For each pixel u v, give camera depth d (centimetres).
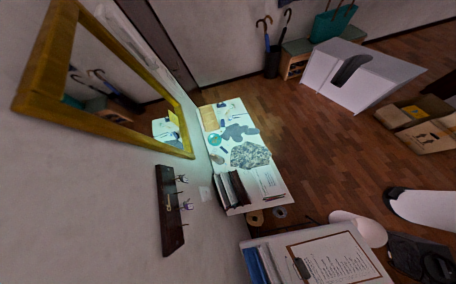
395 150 147.2
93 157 24.5
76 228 18.7
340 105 180.6
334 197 138.4
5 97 17.4
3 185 14.7
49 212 17.0
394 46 207.1
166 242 30.3
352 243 68.2
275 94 206.3
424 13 189.6
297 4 149.0
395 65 124.4
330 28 157.7
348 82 149.8
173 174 43.9
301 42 179.1
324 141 164.0
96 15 40.2
